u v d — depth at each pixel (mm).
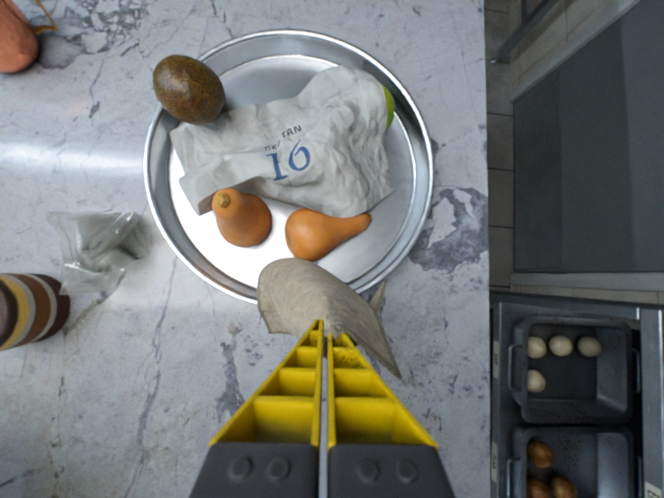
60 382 333
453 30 430
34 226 344
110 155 360
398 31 419
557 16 1182
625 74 909
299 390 92
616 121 929
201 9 390
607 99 962
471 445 380
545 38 1239
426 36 424
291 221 321
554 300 593
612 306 481
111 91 367
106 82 367
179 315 354
